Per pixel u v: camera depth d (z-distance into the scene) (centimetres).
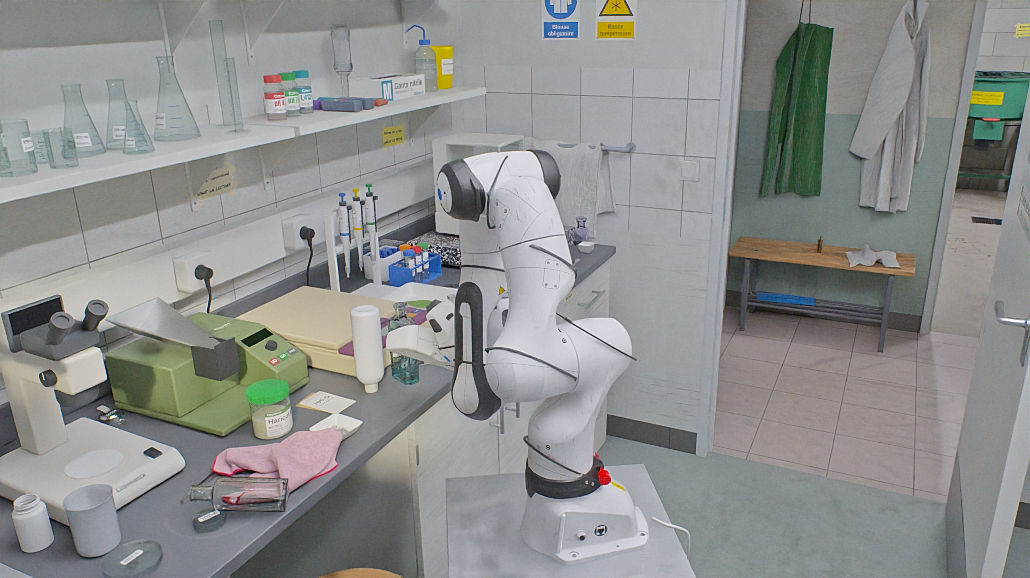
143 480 141.7
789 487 294.3
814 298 431.8
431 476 185.4
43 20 159.0
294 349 180.2
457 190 129.7
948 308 458.9
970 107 661.8
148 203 187.2
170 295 190.4
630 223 297.9
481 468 209.6
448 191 130.9
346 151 251.2
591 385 126.0
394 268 241.9
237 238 207.5
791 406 352.5
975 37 373.0
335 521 196.8
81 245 173.1
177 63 189.3
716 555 259.1
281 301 211.7
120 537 129.2
